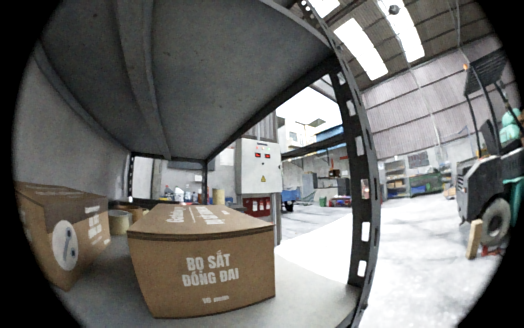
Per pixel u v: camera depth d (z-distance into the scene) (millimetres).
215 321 66
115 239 156
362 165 142
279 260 214
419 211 2108
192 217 153
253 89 274
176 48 151
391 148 5192
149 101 225
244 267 110
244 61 200
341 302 85
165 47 143
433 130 3407
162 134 422
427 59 3069
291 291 123
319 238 2365
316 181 8760
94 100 179
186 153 767
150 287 57
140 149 641
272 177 2228
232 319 73
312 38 156
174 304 61
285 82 255
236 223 142
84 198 88
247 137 2341
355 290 97
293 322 70
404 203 3322
